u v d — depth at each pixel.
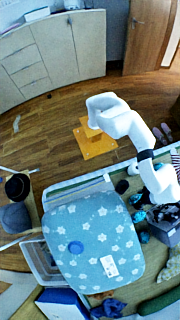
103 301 0.441
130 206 0.644
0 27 0.519
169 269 0.424
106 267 0.378
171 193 0.341
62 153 1.319
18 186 0.974
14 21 0.535
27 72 1.108
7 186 0.981
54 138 1.377
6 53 0.743
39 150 1.361
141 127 0.393
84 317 0.385
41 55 0.955
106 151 1.257
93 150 1.275
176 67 1.588
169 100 1.361
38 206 1.200
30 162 1.337
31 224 0.952
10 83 1.148
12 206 0.813
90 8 0.487
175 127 1.247
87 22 0.654
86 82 1.569
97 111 0.803
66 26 0.672
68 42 0.883
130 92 1.446
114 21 0.821
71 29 0.725
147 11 0.391
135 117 0.403
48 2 0.412
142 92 1.431
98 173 0.724
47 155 1.333
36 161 1.331
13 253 1.068
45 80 1.329
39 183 1.263
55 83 1.433
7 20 0.468
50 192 0.717
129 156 1.228
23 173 1.129
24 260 1.037
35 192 1.242
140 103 1.384
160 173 0.360
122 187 0.678
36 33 0.662
